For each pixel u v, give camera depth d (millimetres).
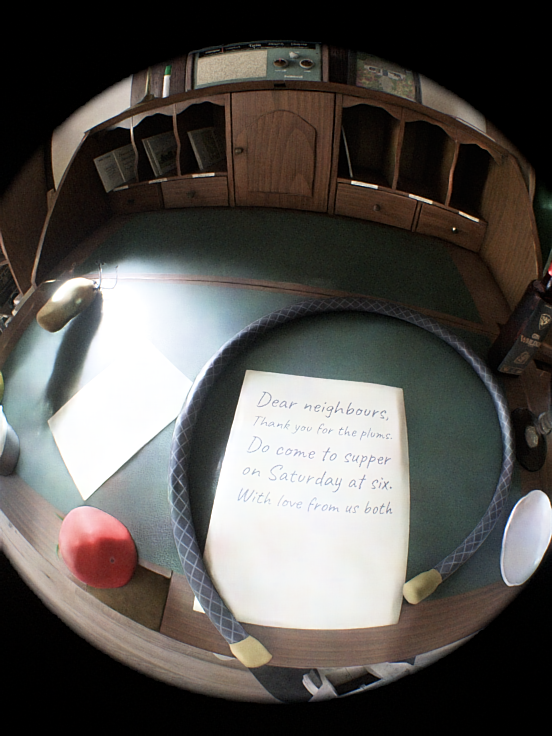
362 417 237
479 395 251
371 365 274
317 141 388
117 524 148
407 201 440
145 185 499
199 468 211
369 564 164
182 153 448
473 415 237
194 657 514
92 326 311
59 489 185
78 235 476
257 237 435
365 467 211
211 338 294
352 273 372
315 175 447
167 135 492
